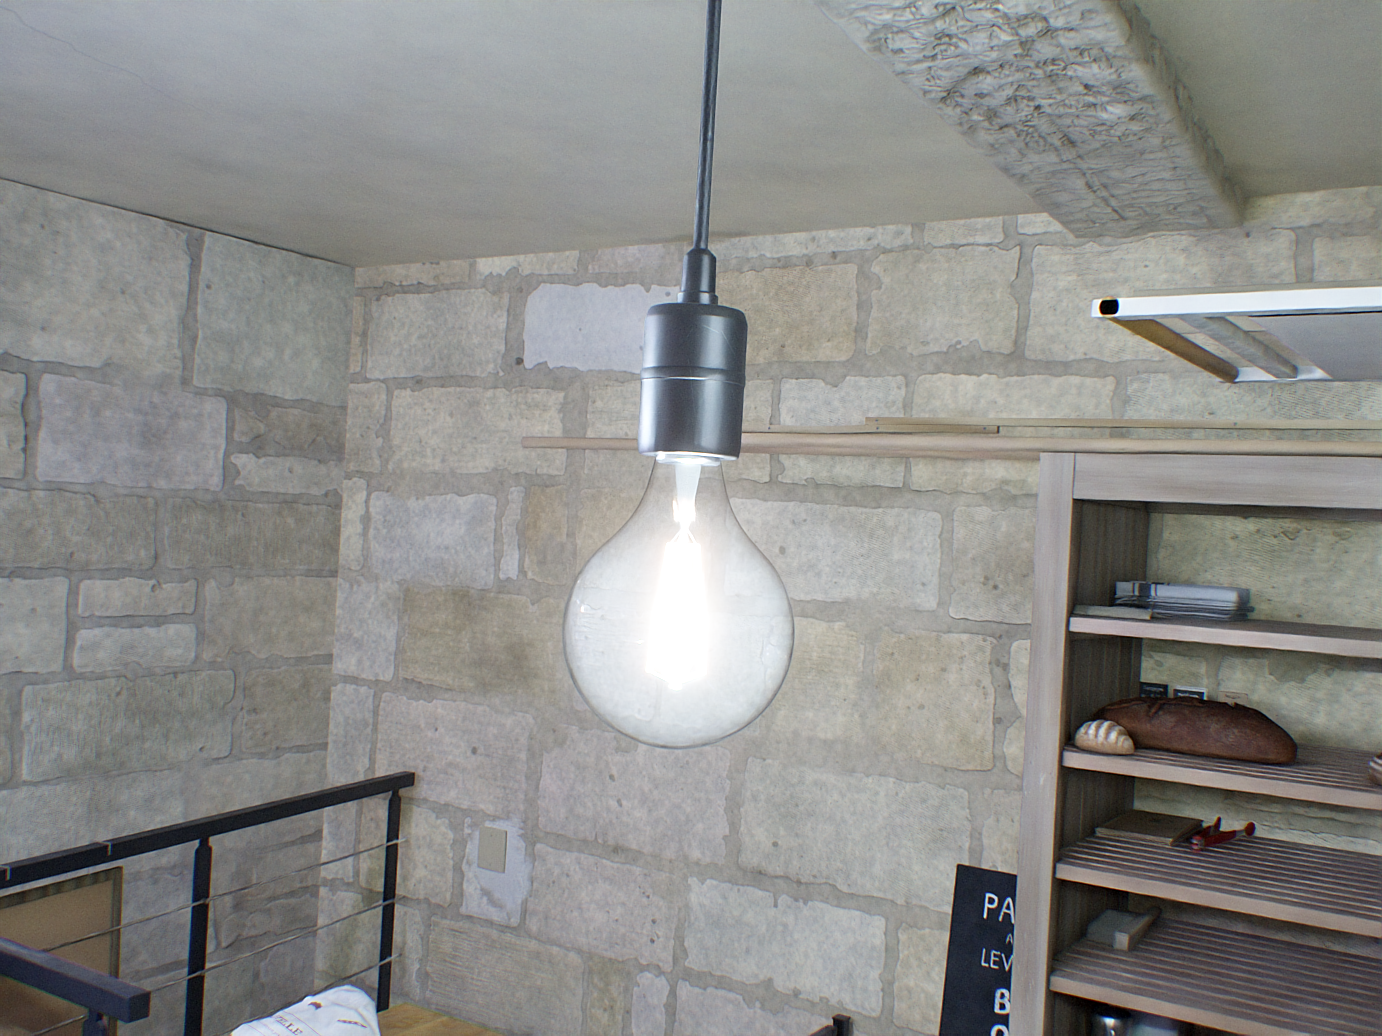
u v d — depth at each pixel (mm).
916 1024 3232
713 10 574
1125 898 2937
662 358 559
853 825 3338
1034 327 3139
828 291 3428
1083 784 2678
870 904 3314
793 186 3028
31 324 3466
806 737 3416
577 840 3795
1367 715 2738
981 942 3116
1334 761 2513
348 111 2659
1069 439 2446
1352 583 2763
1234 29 2004
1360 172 2680
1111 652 2789
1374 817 2725
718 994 3526
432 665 4102
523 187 3177
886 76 2293
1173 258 2972
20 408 3458
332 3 2104
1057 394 3102
